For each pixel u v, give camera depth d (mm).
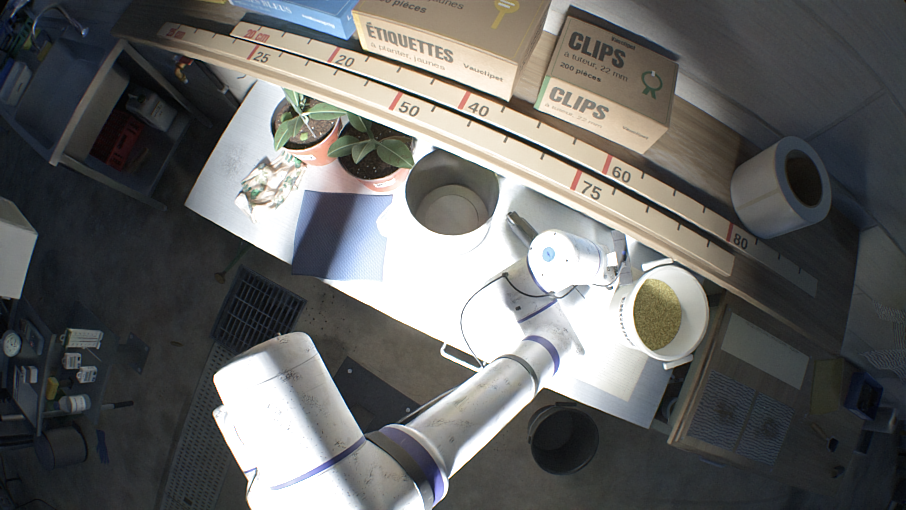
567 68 442
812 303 483
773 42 345
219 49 521
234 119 1124
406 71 513
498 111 505
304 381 418
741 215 493
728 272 477
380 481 422
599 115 471
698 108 527
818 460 969
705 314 861
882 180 381
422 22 439
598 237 1079
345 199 1085
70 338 1075
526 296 838
